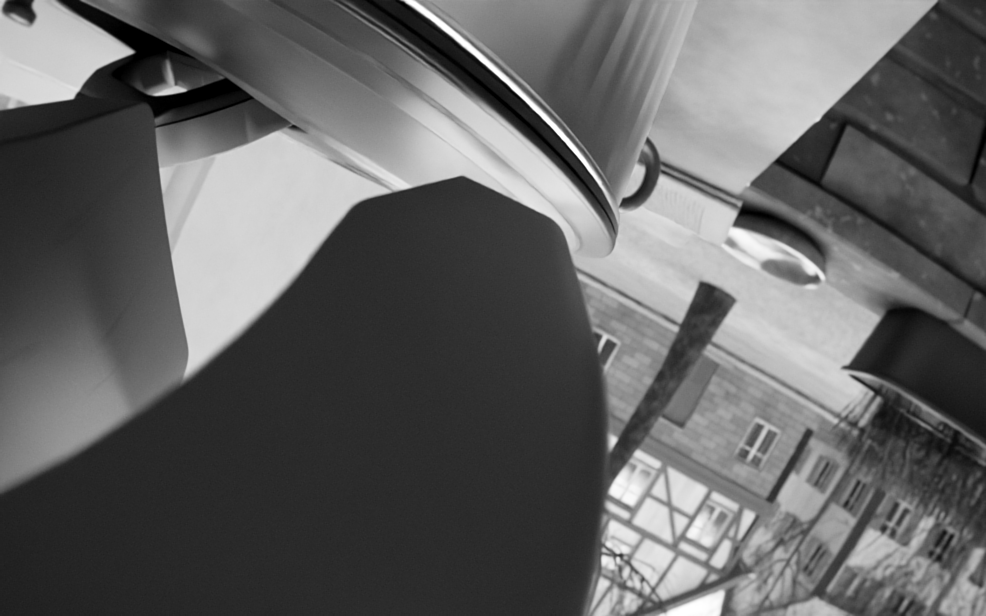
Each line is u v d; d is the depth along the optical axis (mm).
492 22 77
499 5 77
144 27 99
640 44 107
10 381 55
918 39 685
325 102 104
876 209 698
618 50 100
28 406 60
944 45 673
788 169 710
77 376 68
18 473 60
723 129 310
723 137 320
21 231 51
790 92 229
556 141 91
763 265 906
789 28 187
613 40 98
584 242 147
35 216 52
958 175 667
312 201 1049
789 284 3674
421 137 102
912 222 682
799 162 732
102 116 60
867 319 3260
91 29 508
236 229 873
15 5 201
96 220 64
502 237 55
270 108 129
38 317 57
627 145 123
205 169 747
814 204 694
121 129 66
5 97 1739
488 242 53
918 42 685
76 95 141
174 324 99
